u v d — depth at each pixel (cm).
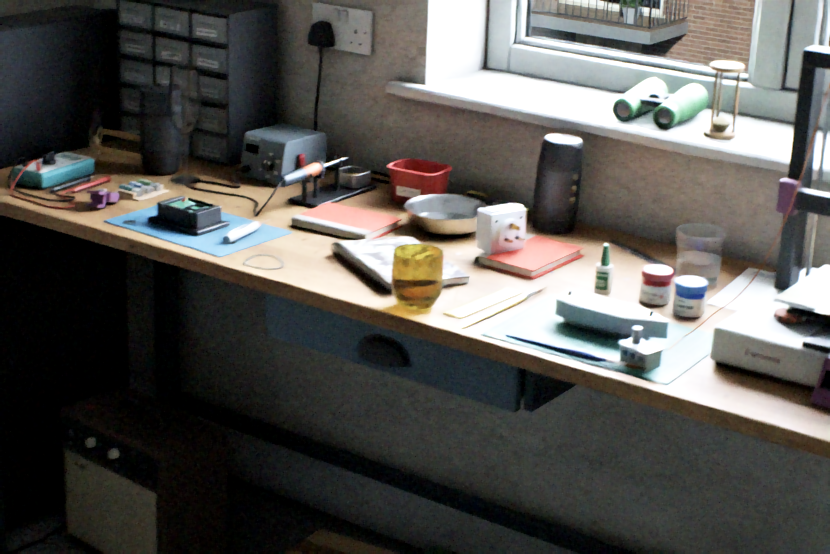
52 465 343.4
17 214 290.1
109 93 332.6
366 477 339.9
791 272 242.1
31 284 326.6
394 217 285.5
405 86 306.2
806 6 282.4
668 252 278.0
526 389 237.8
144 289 367.2
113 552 322.9
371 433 338.0
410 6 304.7
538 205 285.0
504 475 320.3
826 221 267.2
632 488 303.2
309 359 343.0
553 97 301.2
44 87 317.7
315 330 256.6
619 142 286.0
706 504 294.7
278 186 287.7
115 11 329.0
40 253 326.8
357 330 251.4
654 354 227.0
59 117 322.7
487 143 302.4
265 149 307.6
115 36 330.3
